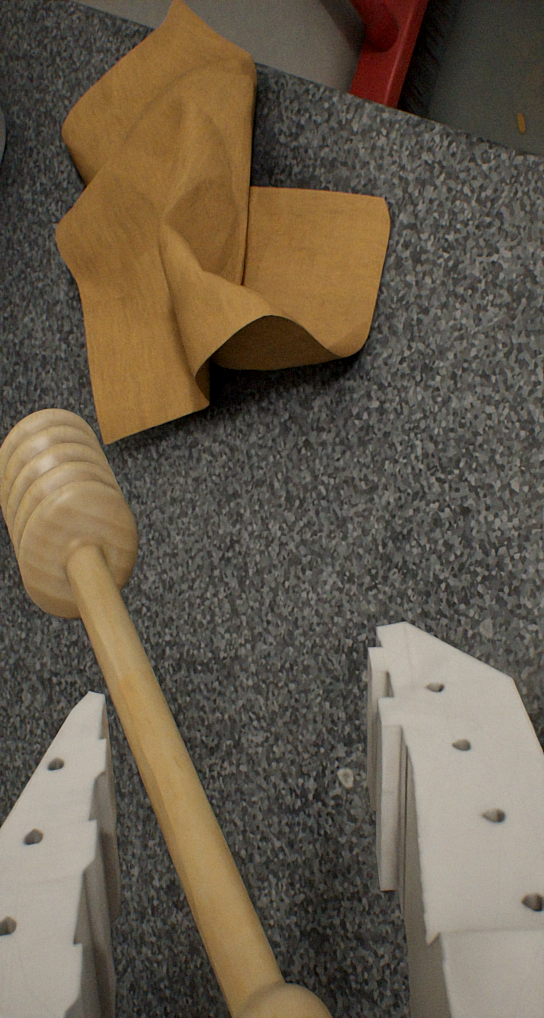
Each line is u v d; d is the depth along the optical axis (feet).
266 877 1.224
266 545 1.252
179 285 1.100
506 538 1.096
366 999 1.148
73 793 0.323
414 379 1.163
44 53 1.501
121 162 1.244
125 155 1.241
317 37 3.478
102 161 1.363
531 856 0.280
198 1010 1.262
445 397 1.142
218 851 0.359
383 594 1.166
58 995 0.254
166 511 1.335
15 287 1.504
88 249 1.309
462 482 1.125
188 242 1.154
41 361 1.468
